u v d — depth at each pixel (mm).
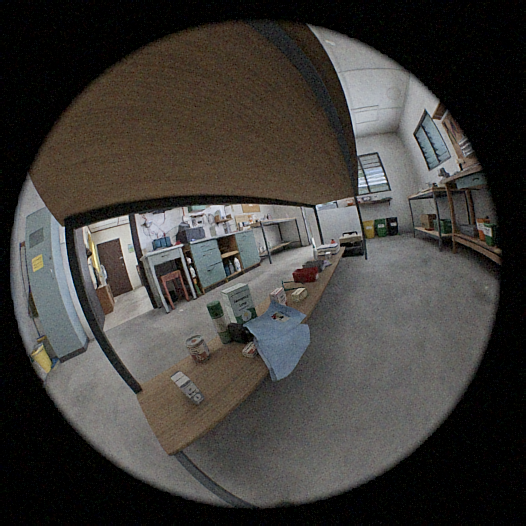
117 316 1813
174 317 1468
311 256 2761
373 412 218
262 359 450
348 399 323
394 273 1058
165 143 210
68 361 448
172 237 2203
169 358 781
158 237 1864
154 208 457
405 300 667
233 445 242
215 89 117
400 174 2104
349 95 1026
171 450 115
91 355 690
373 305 798
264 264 3160
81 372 416
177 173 355
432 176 1111
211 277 2190
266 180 639
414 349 340
